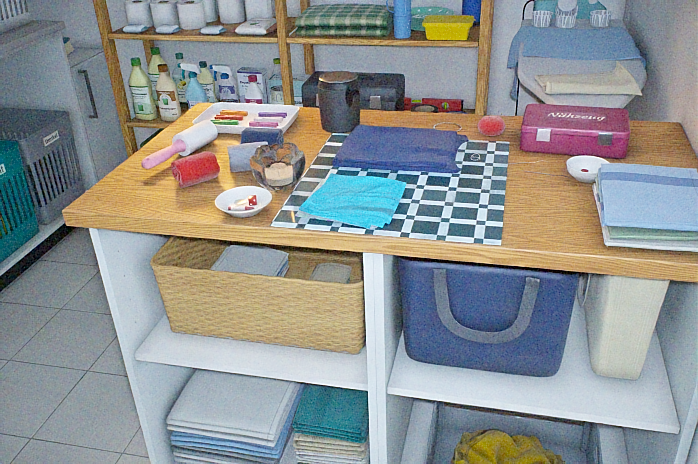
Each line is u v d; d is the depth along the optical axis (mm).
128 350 1547
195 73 2840
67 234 3100
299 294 1473
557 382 1432
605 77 1895
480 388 1425
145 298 1602
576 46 2195
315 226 1233
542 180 1364
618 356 1388
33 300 2656
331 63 2993
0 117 3086
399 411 1683
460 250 1169
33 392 2202
